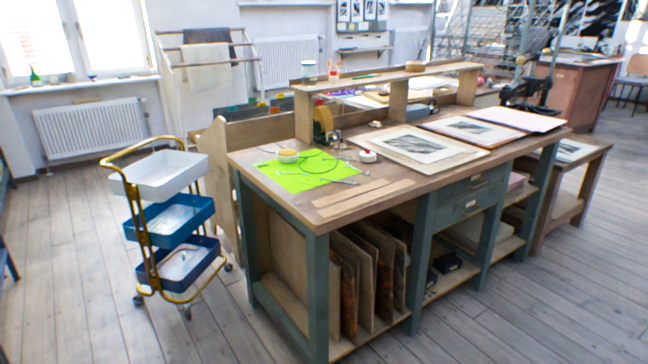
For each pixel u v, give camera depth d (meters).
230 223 2.312
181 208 2.182
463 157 1.623
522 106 2.561
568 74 4.274
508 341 1.848
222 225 2.482
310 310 1.410
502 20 6.832
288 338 1.729
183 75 3.754
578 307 2.049
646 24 5.750
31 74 3.341
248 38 4.048
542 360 1.748
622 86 6.191
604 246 2.557
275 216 1.865
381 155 1.668
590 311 2.021
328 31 4.974
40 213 3.021
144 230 1.791
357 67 5.363
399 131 1.951
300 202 1.292
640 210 2.994
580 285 2.208
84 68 3.636
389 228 2.267
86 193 3.345
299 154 1.701
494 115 2.144
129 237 1.884
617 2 5.970
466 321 1.965
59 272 2.351
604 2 6.106
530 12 2.760
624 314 2.000
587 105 4.471
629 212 2.967
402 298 1.736
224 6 4.037
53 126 3.570
